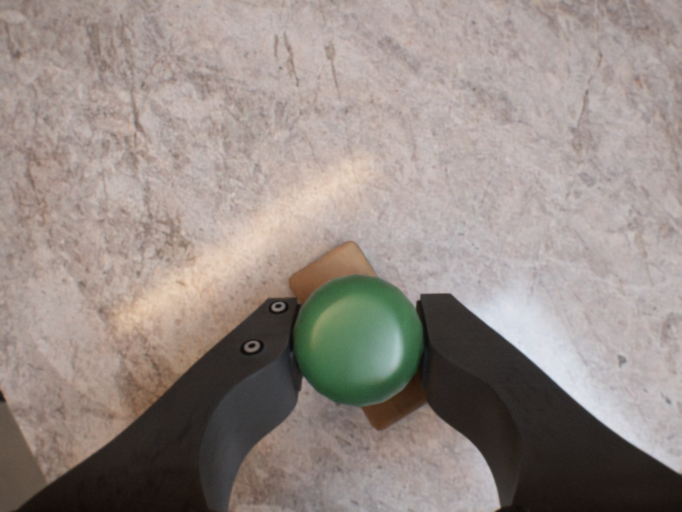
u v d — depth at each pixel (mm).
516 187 171
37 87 190
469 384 100
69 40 192
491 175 172
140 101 186
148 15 191
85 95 188
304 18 186
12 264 181
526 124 174
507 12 180
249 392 102
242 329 114
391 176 175
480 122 175
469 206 171
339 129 178
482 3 181
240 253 175
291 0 187
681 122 170
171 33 189
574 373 161
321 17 185
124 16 191
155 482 79
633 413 158
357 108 179
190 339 172
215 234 176
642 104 171
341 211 174
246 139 181
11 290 179
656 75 172
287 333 112
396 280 169
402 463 161
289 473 163
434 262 169
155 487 78
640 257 164
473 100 176
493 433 98
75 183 183
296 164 178
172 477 80
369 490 160
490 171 172
